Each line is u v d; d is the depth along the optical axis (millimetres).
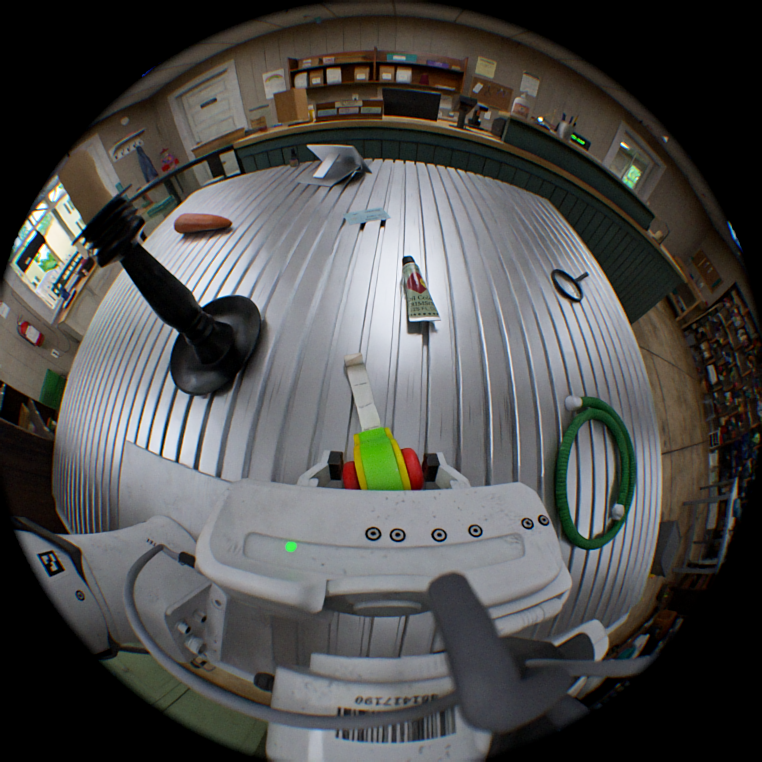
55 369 759
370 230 353
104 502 166
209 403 242
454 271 318
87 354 266
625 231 586
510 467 218
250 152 599
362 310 285
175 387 244
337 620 158
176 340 258
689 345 1471
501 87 700
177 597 96
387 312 284
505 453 224
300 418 235
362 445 180
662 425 999
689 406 1067
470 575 74
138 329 282
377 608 68
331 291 296
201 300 297
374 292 312
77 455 182
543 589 66
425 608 77
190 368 251
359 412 233
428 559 86
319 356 260
